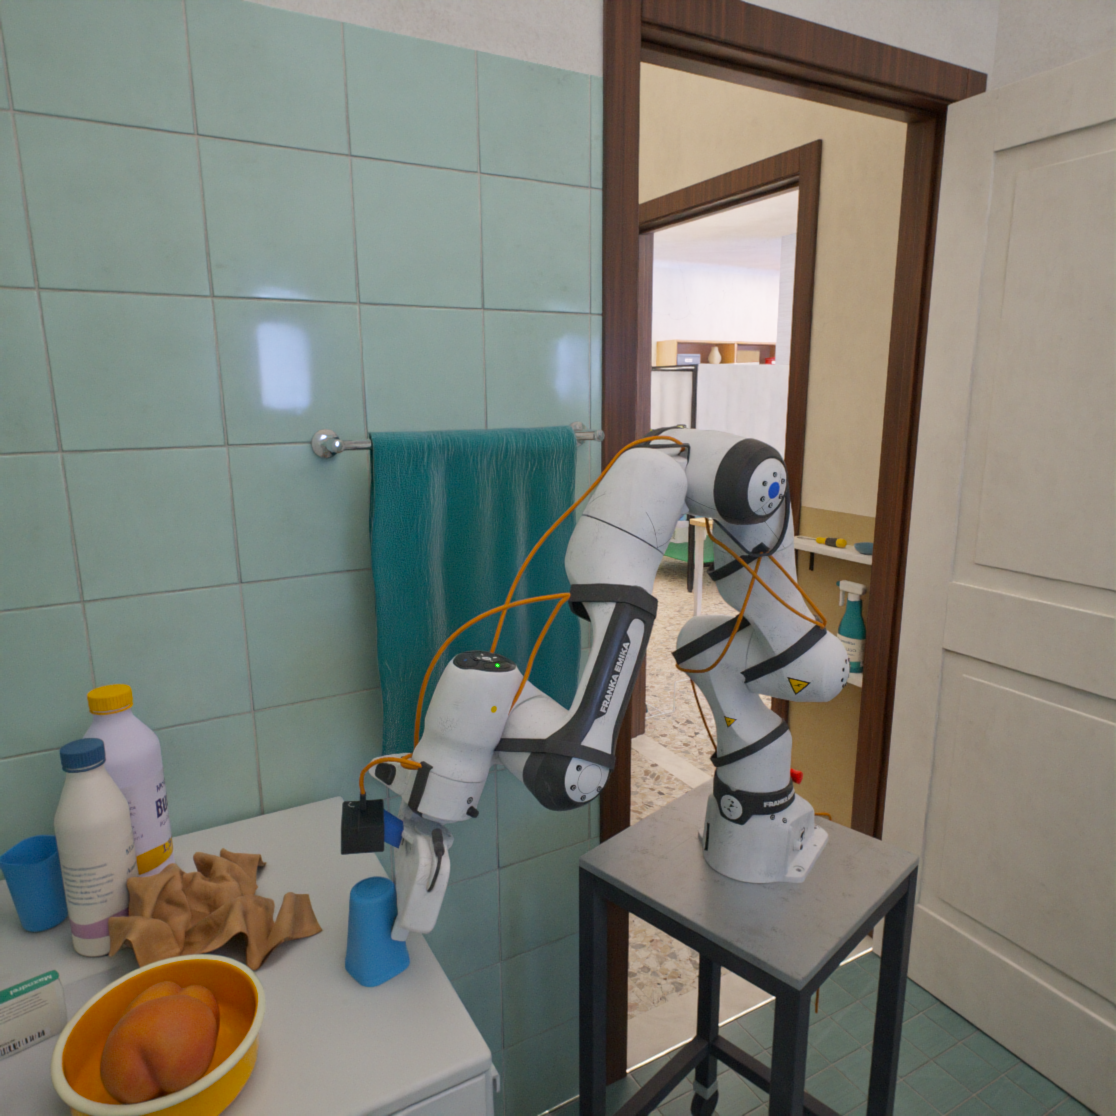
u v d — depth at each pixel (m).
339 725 1.286
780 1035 1.023
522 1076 1.619
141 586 1.106
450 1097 0.770
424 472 1.174
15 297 0.977
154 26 0.995
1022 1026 1.773
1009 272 1.615
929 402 1.800
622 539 0.895
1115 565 1.503
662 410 6.951
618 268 1.368
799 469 2.356
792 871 1.195
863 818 2.168
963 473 1.758
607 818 1.587
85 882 0.899
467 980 1.507
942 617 1.833
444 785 0.848
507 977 1.552
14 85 0.939
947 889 1.909
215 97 1.041
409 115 1.164
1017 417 1.634
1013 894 1.761
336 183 1.132
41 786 1.091
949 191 1.702
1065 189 1.506
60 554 1.051
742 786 1.174
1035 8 1.657
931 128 1.760
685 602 5.683
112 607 1.093
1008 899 1.773
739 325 8.713
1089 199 1.472
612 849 1.274
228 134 1.056
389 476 1.154
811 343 2.280
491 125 1.225
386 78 1.139
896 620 2.001
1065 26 1.612
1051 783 1.658
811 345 2.281
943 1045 1.832
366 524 1.246
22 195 0.964
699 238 6.929
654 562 0.918
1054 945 1.692
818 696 1.101
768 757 1.156
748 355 8.480
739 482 0.907
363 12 1.111
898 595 1.988
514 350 1.314
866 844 1.281
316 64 1.091
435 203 1.206
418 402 1.250
